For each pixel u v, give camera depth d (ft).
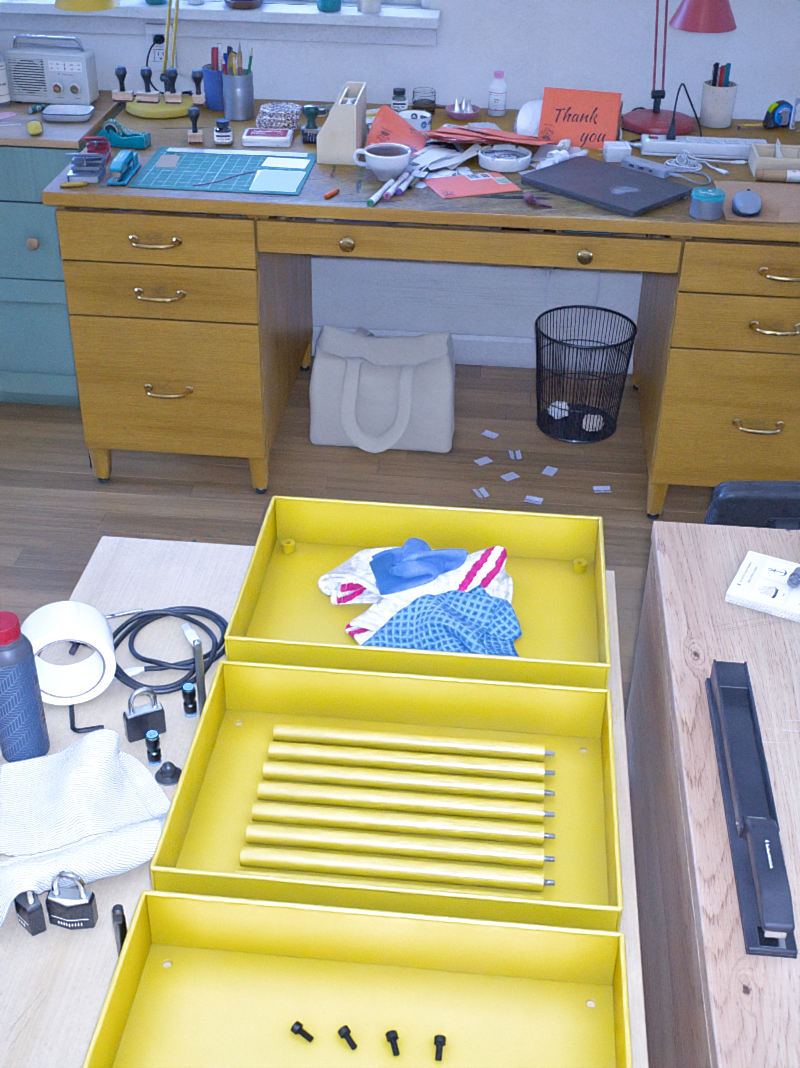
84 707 4.825
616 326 12.341
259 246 9.375
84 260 9.599
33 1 11.008
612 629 5.266
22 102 11.179
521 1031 3.686
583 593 5.386
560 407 11.651
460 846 4.186
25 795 4.416
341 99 9.908
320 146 9.832
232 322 9.756
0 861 4.197
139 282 9.618
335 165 9.868
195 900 3.795
